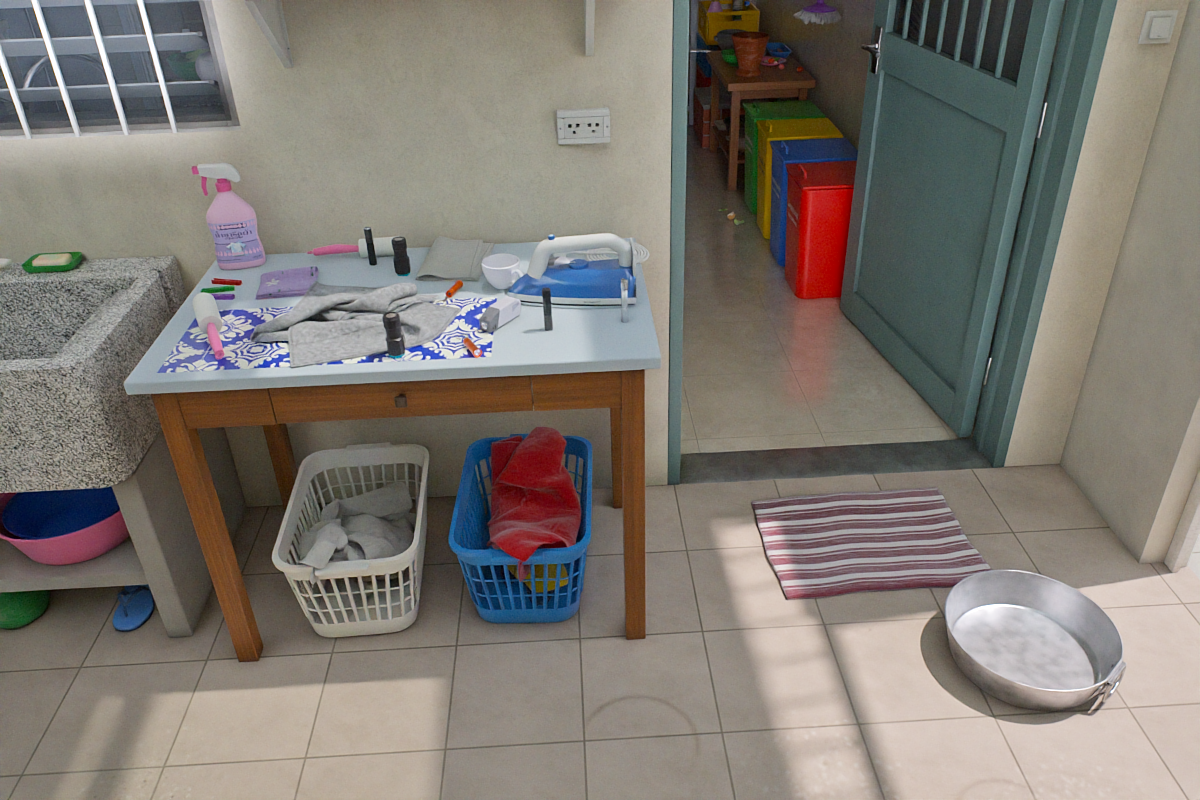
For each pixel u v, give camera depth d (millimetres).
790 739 2027
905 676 2166
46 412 1919
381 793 1942
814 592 2390
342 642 2304
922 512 2654
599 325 1959
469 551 2168
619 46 2145
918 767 1959
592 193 2325
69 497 2442
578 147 2263
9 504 2317
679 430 2705
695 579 2459
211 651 2290
